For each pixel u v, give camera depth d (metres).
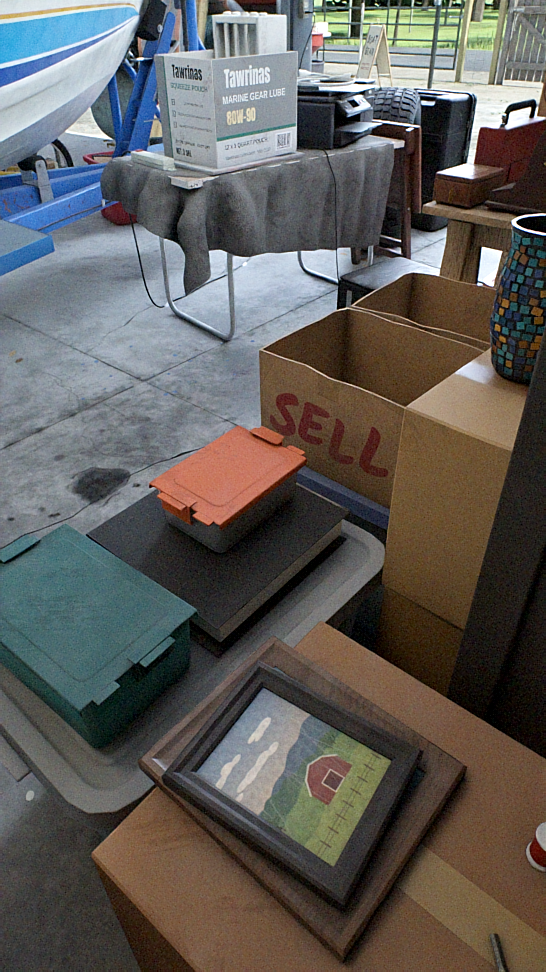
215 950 0.548
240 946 0.550
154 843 0.620
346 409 1.097
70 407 2.260
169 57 2.157
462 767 0.656
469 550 0.862
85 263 3.492
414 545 0.929
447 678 1.026
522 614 0.733
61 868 1.060
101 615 0.805
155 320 2.863
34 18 1.981
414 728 0.715
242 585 0.912
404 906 0.575
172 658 0.824
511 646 0.770
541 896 0.581
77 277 3.317
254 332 2.750
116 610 0.811
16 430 2.143
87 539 0.920
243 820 0.598
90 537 0.999
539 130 1.621
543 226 0.831
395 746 0.657
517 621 0.738
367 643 1.425
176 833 0.627
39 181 2.784
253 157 2.333
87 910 1.010
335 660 0.789
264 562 0.948
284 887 0.569
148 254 3.604
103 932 0.986
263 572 0.933
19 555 0.895
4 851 1.082
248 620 0.944
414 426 0.830
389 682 0.763
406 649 1.059
